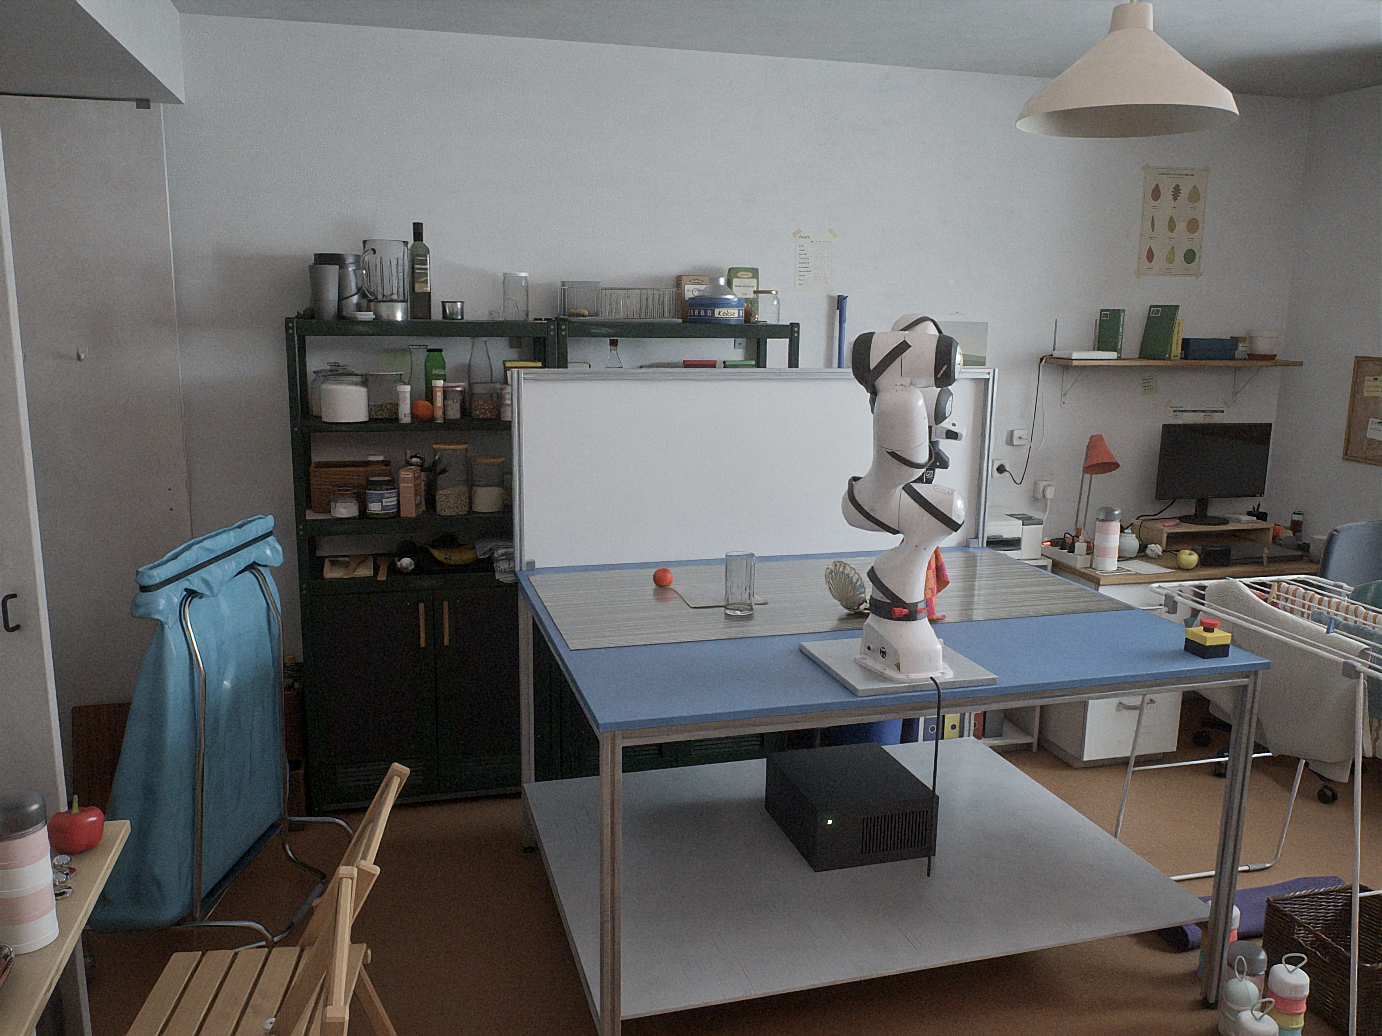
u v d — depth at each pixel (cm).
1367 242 416.3
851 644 249.8
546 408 316.9
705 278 380.1
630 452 326.3
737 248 390.6
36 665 226.0
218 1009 188.9
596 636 258.0
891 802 284.2
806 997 268.0
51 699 227.7
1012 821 311.5
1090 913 264.3
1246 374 455.7
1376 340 414.1
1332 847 346.7
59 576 347.1
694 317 363.5
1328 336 435.6
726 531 339.4
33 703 227.9
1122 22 177.4
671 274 386.3
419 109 355.1
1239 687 251.5
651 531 332.7
